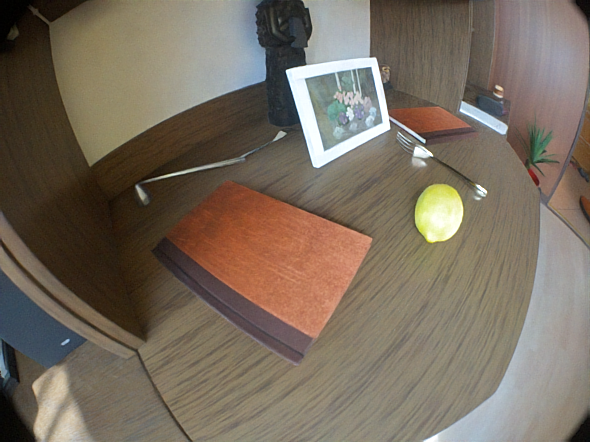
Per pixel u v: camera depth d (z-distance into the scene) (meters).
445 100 0.562
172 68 0.326
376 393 0.153
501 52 0.717
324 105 0.335
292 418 0.143
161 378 0.160
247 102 0.477
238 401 0.153
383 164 0.367
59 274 0.096
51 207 0.117
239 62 0.413
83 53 0.173
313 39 0.490
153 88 0.323
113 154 0.321
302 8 0.321
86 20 0.131
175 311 0.213
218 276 0.226
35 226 0.082
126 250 0.271
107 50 0.208
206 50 0.348
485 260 0.230
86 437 0.067
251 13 0.349
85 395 0.115
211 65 0.377
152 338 0.189
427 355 0.170
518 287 0.194
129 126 0.328
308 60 0.525
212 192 0.317
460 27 0.366
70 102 0.206
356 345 0.187
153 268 0.251
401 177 0.343
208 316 0.211
